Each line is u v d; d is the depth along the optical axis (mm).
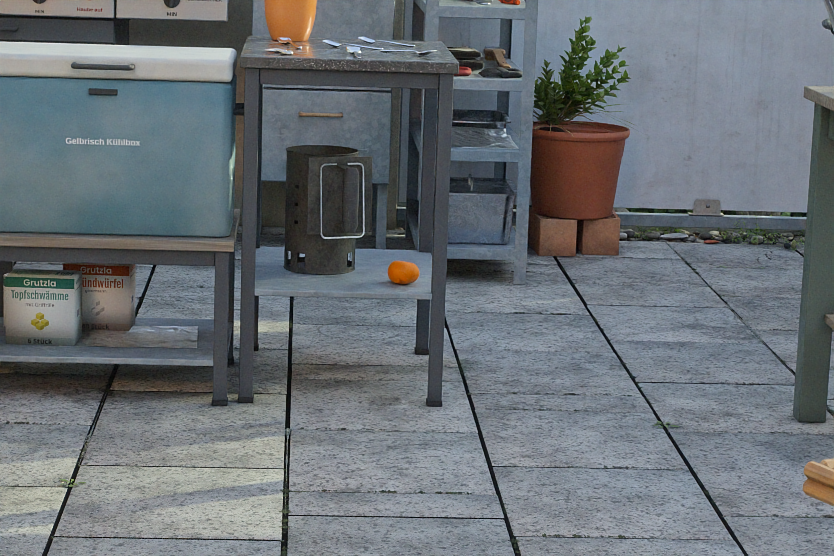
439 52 4628
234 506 3795
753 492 3994
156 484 3915
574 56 6723
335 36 6150
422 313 5024
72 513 3723
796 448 4317
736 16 6725
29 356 4460
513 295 5795
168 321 4844
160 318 4873
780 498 3961
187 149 4419
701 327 5466
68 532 3616
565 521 3775
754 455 4253
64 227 4438
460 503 3859
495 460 4152
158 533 3627
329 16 6138
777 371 4997
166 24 6636
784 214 10328
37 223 4434
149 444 4179
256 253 4906
